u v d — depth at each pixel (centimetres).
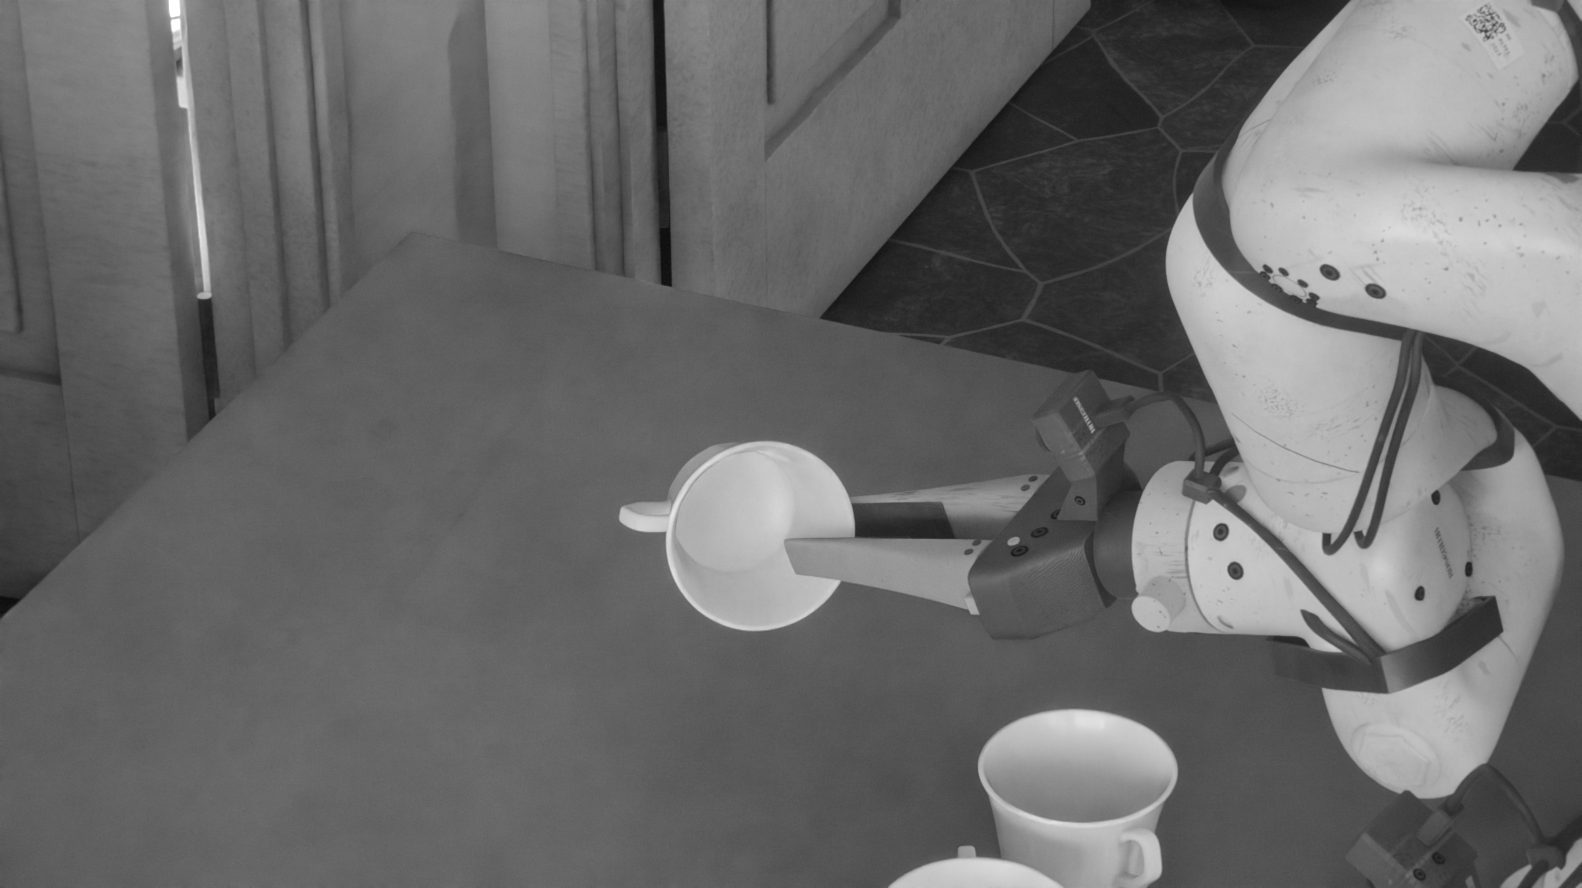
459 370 245.6
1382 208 158.4
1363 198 158.7
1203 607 191.1
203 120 331.8
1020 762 203.0
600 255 358.5
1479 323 159.9
